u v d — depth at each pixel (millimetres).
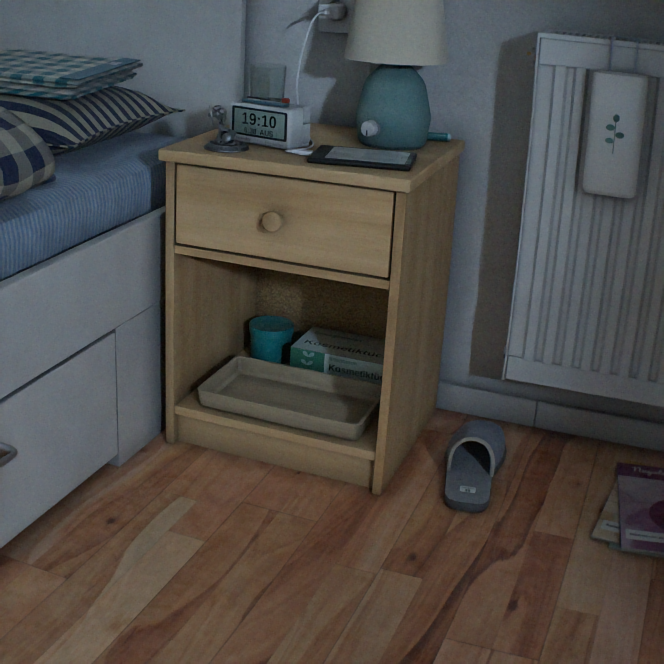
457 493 1564
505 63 1678
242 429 1670
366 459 1599
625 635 1227
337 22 1776
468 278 1813
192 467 1663
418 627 1261
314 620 1276
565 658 1189
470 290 1818
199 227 1597
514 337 1668
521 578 1364
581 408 1776
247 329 1970
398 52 1538
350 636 1244
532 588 1339
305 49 1830
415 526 1500
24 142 1336
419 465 1684
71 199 1492
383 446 1560
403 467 1677
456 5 1687
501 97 1698
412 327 1597
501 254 1774
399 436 1639
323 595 1330
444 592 1335
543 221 1590
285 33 1838
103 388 1566
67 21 1985
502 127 1711
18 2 2024
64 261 1414
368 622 1272
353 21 1591
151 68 1931
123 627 1249
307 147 1600
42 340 1391
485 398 1846
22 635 1220
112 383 1590
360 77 1799
